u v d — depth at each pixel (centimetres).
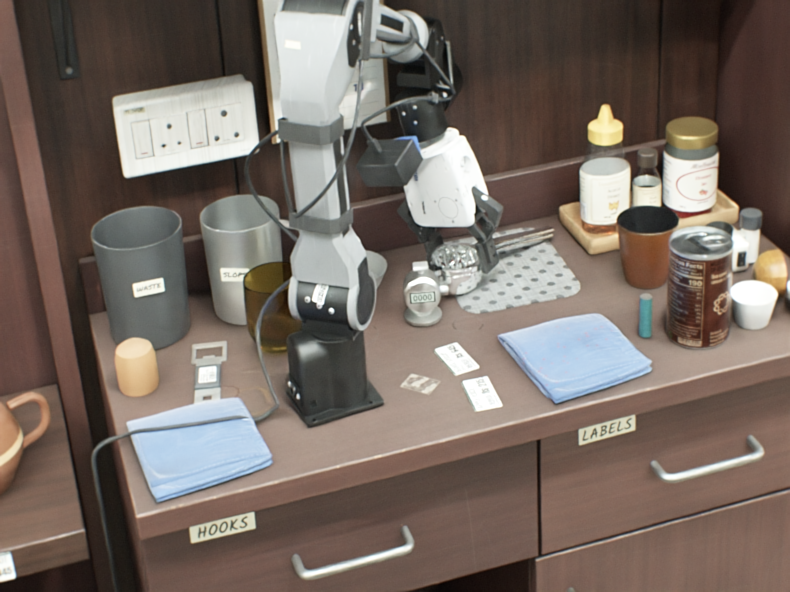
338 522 162.1
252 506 154.4
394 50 170.5
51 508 166.3
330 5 146.6
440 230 197.7
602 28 194.4
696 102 203.9
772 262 176.4
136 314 175.6
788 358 168.8
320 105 146.6
